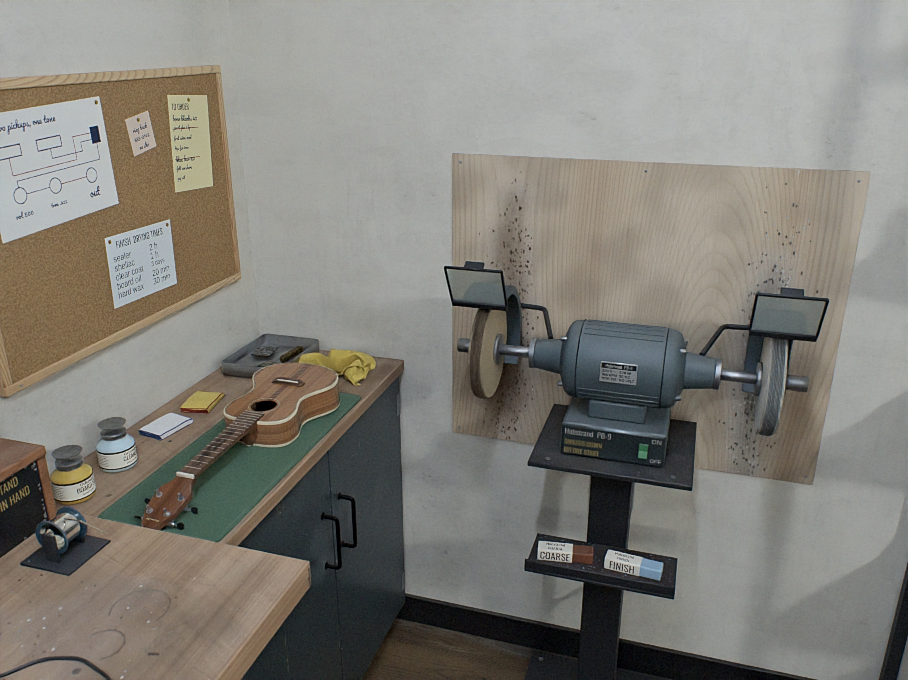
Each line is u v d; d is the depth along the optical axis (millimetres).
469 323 2022
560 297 1925
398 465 2181
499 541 2232
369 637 2108
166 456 1623
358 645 2036
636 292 1864
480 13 1760
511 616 2302
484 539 2245
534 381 2023
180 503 1394
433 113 1870
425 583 2364
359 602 2010
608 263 1860
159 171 1734
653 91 1708
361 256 2056
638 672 2223
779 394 1526
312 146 1991
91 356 1614
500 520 2207
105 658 1016
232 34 1953
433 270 2008
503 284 1614
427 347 2089
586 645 1943
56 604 1112
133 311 1702
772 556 1997
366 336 2133
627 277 1858
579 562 1763
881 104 1589
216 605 1110
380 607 2166
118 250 1637
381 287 2069
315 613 1758
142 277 1717
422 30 1811
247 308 2161
